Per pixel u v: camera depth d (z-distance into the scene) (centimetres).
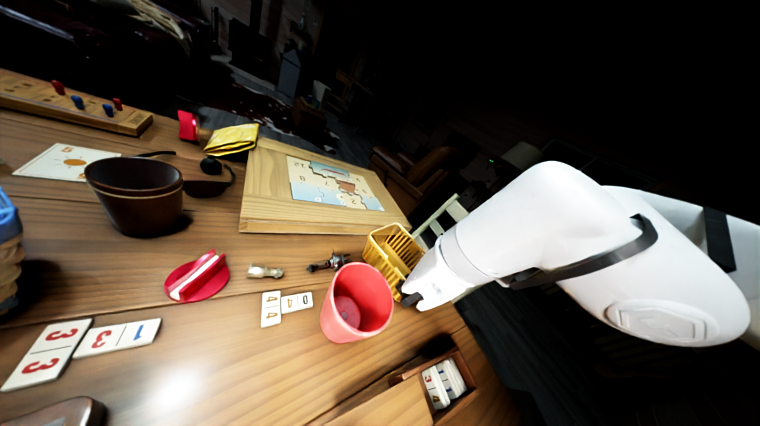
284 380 21.9
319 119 252.2
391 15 390.0
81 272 20.1
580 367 189.3
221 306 24.0
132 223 23.2
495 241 15.7
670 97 213.8
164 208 24.2
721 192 184.5
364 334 21.7
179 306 22.0
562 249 12.7
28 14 76.3
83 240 21.9
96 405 13.9
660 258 10.6
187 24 206.1
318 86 421.7
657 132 218.1
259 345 23.1
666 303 10.7
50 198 23.2
